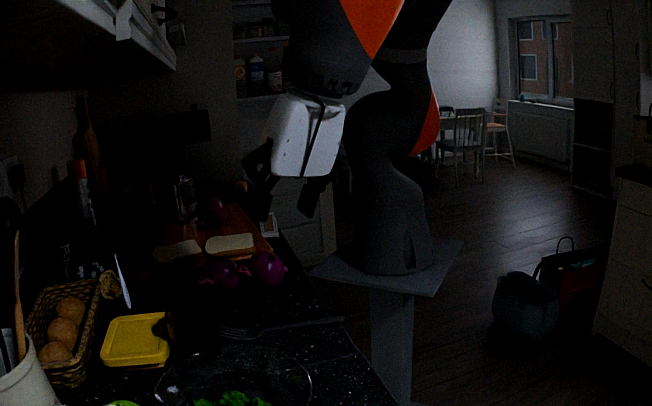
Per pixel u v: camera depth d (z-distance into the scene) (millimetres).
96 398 490
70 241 991
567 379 1625
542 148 5485
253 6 1994
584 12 3667
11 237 341
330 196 2577
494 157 6087
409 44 837
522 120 5777
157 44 701
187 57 1470
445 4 773
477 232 3392
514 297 1973
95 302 642
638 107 3348
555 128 5160
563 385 1594
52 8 197
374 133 983
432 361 1904
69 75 1097
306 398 521
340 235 3509
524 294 2192
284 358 607
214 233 1023
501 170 5321
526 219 3594
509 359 1842
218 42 1495
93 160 1213
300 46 464
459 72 5920
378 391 528
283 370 581
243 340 653
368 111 981
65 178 1034
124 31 387
